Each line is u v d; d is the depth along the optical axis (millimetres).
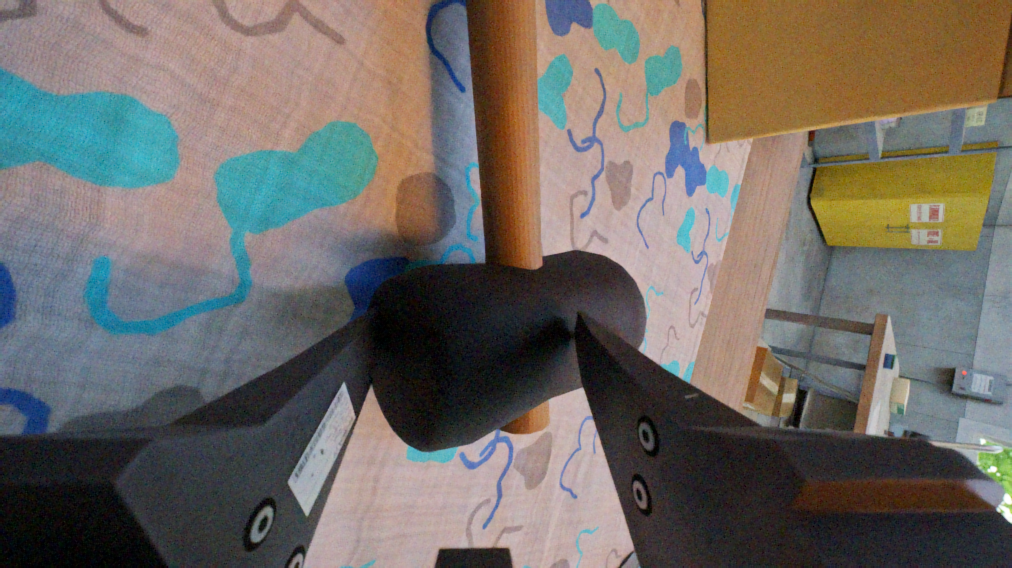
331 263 133
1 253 87
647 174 256
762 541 54
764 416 3701
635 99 238
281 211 122
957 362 3817
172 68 102
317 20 122
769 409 2227
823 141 3599
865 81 232
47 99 89
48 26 88
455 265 127
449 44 153
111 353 100
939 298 4042
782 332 3781
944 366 3867
